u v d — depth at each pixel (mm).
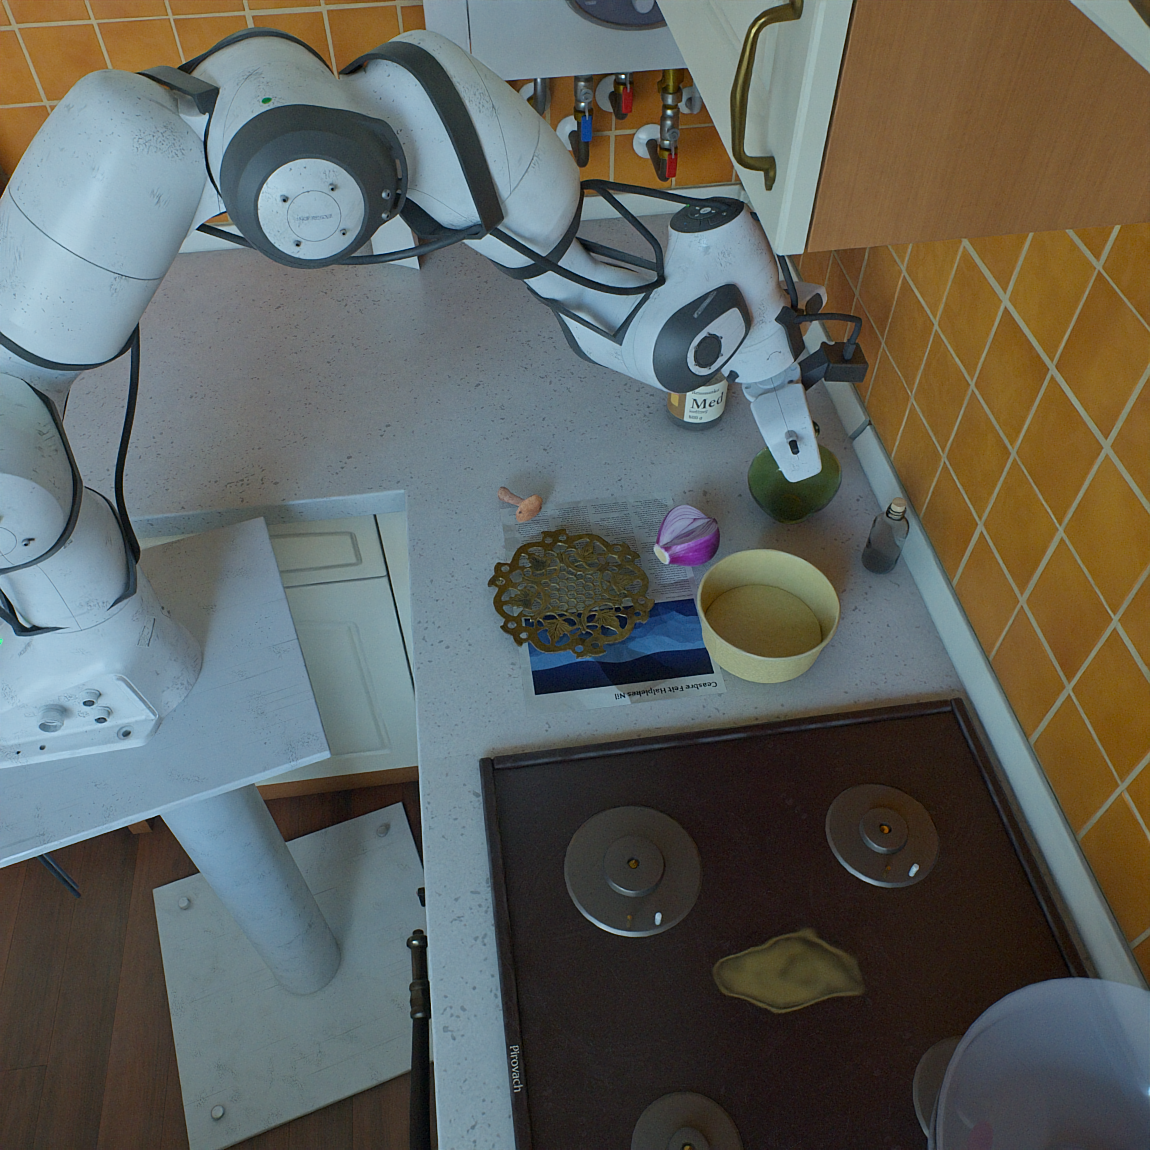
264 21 1359
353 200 652
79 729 986
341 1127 1569
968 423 1031
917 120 577
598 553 1160
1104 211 643
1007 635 1000
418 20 1385
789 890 915
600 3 1161
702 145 1584
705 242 903
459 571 1162
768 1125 794
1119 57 566
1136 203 642
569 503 1230
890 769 993
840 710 1042
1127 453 787
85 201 648
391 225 1500
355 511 1260
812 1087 811
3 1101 1593
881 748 1008
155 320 1464
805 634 1095
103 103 633
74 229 656
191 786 958
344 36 1388
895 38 539
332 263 688
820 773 990
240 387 1369
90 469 1270
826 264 1369
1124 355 777
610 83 1481
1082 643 874
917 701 1049
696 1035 837
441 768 1001
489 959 882
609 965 873
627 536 1195
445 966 878
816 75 550
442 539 1193
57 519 737
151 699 982
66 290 678
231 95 659
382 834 1855
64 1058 1633
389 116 683
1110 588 826
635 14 1176
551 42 1188
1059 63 563
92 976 1715
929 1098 803
